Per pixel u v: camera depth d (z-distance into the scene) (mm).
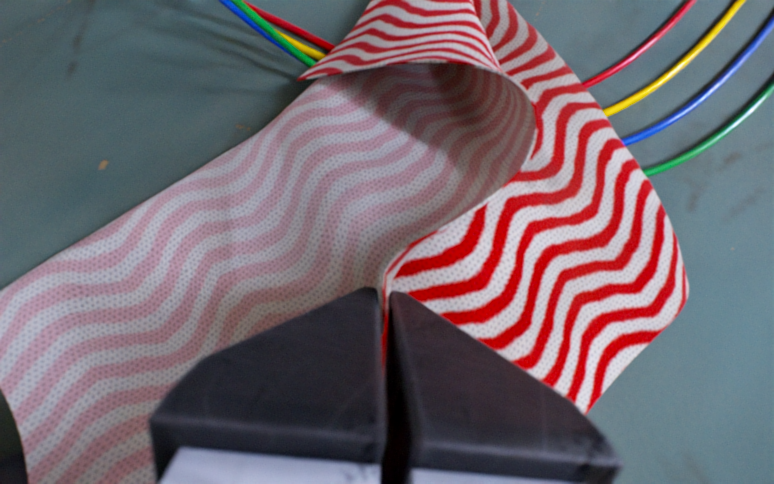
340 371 52
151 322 122
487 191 100
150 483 100
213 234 126
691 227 149
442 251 109
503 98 130
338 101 137
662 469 118
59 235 138
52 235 138
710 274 142
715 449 120
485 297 111
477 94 147
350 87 141
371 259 107
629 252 130
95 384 114
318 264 110
